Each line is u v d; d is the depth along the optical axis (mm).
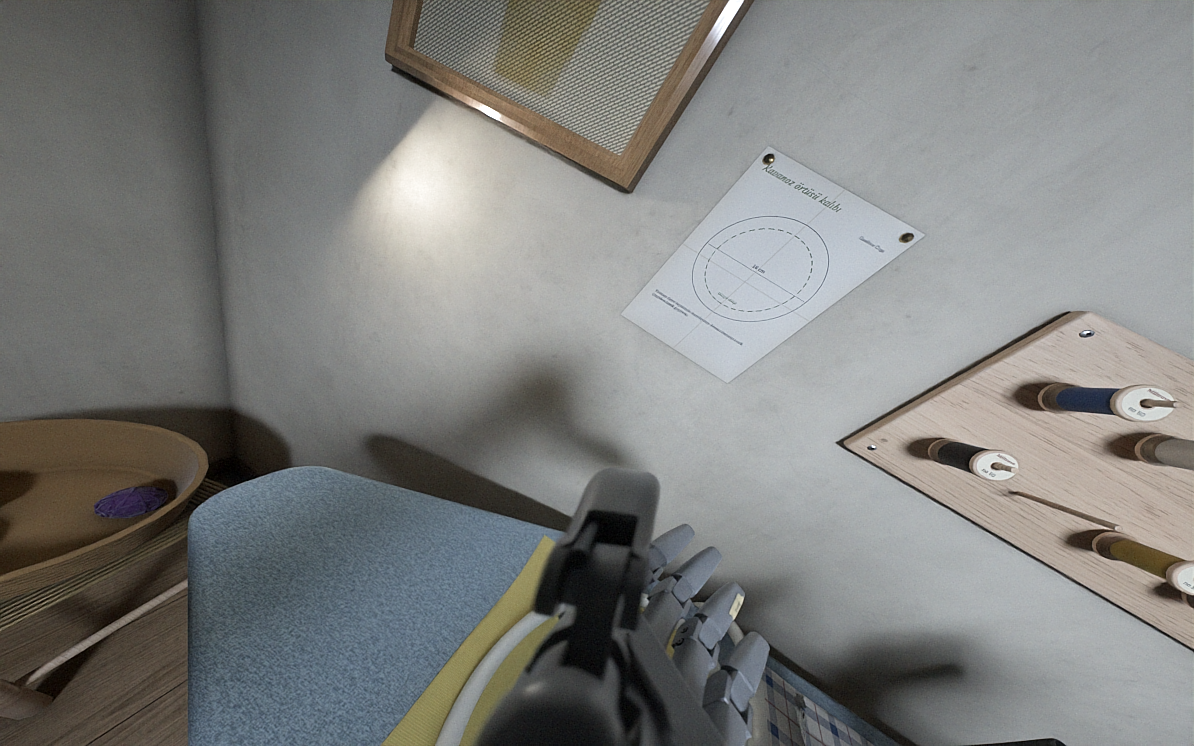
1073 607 292
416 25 286
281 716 205
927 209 224
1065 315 219
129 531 412
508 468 495
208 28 373
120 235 455
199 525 263
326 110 361
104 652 588
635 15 233
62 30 328
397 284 426
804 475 332
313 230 441
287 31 340
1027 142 198
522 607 318
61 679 548
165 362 609
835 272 255
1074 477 243
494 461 500
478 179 330
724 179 258
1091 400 197
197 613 225
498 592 320
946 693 376
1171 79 172
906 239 231
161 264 506
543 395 413
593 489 74
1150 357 205
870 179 228
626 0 232
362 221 405
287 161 410
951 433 259
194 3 366
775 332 287
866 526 330
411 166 351
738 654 127
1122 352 208
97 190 414
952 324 244
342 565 282
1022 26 182
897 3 194
